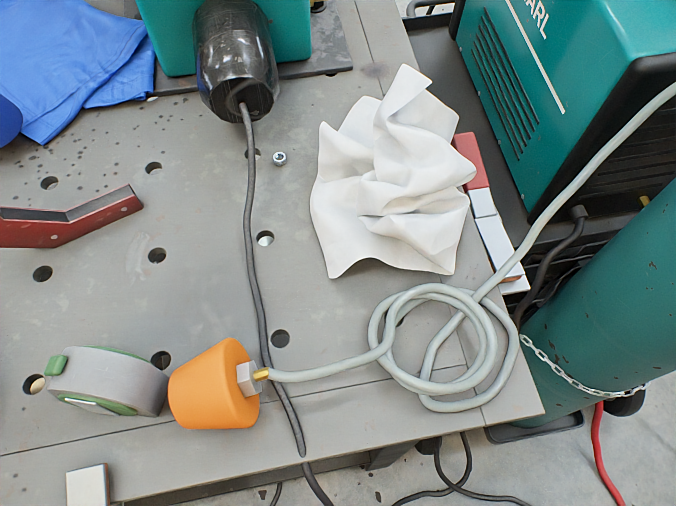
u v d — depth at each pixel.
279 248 0.473
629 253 0.583
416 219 0.414
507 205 0.803
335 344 0.432
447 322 0.441
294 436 0.394
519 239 0.776
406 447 0.818
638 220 0.583
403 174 0.421
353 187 0.476
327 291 0.454
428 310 0.446
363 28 0.608
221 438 0.397
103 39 0.562
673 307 0.544
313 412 0.406
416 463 1.207
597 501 1.175
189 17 0.495
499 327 0.440
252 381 0.374
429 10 1.023
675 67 0.502
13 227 0.427
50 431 0.400
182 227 0.483
